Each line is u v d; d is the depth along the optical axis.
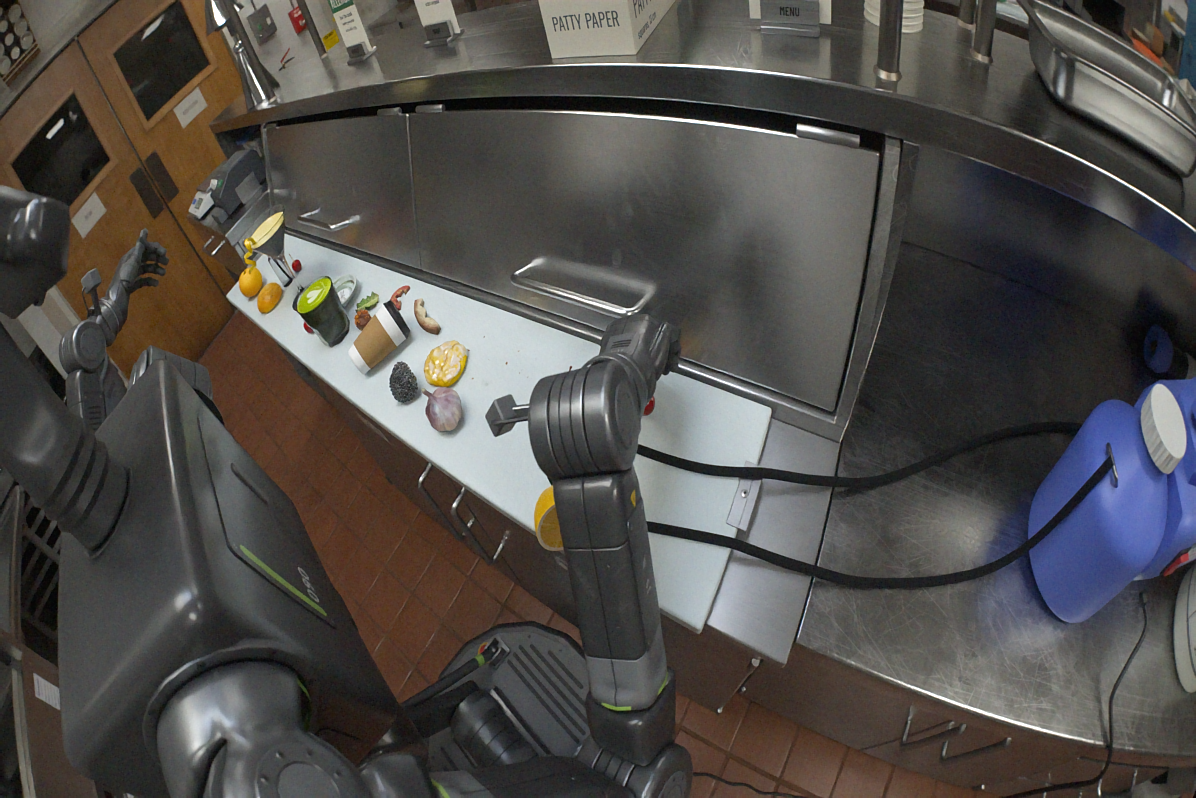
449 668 1.107
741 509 0.451
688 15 0.545
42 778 0.500
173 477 0.257
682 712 1.050
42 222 0.167
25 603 1.304
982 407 0.405
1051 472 0.271
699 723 1.015
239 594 0.233
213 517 0.268
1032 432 0.345
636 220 0.569
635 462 0.535
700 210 0.508
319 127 1.014
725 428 0.516
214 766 0.156
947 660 0.287
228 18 1.132
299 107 1.046
